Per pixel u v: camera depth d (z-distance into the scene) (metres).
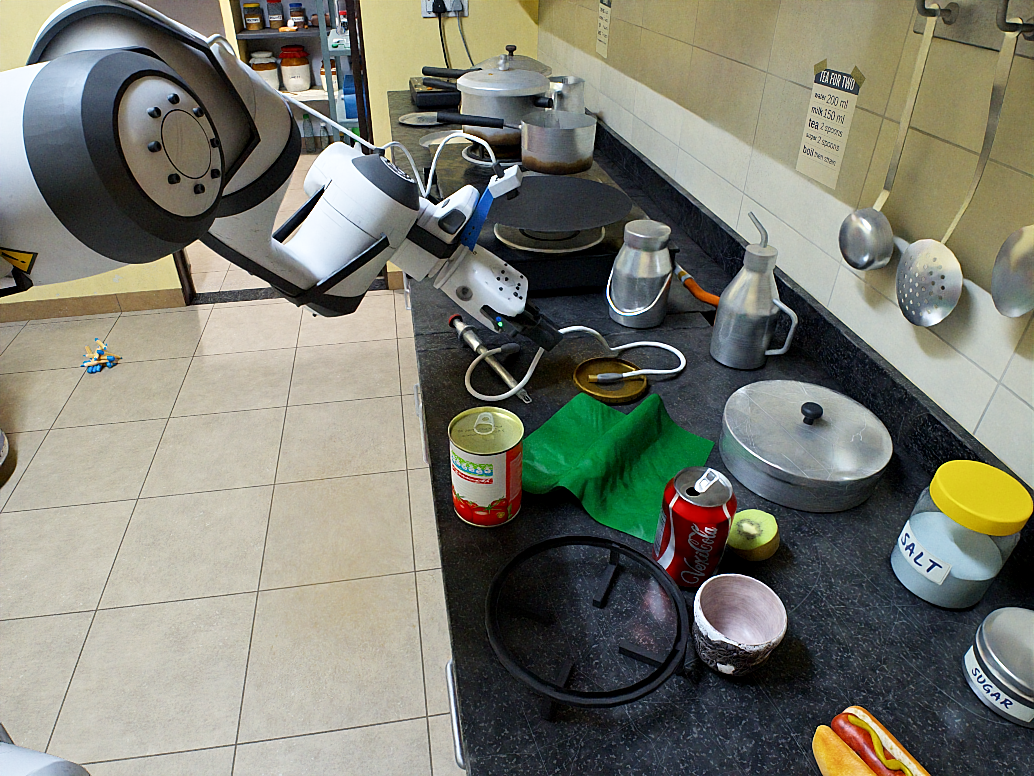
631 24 1.586
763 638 0.565
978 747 0.503
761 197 1.103
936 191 0.735
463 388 0.907
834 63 0.881
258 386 2.406
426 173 1.520
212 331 2.730
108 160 0.284
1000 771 0.487
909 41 0.746
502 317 0.816
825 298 0.961
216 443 2.140
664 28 1.405
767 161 1.073
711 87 1.231
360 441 2.154
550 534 0.691
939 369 0.759
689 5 1.279
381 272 3.130
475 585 0.637
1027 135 0.614
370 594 1.662
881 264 0.793
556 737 0.516
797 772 0.491
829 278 0.947
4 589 1.649
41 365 2.515
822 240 0.953
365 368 2.506
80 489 1.956
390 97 2.457
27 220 0.298
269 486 1.978
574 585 0.638
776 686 0.550
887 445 0.729
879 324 0.853
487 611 0.566
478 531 0.694
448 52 2.519
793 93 0.982
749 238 1.156
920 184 0.757
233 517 1.872
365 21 2.408
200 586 1.673
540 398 0.889
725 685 0.552
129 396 2.350
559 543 0.631
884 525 0.701
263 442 2.146
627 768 0.496
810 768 0.494
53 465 2.043
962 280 0.674
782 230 1.053
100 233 0.302
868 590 0.631
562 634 0.593
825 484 0.688
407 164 1.753
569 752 0.506
